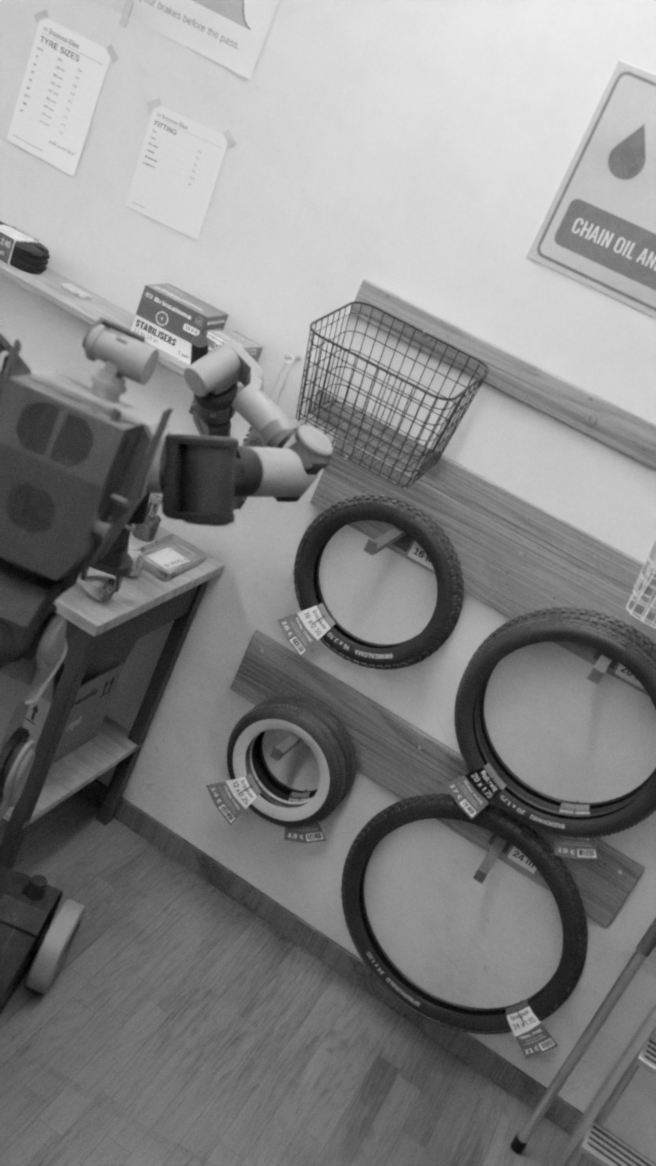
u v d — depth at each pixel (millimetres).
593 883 2660
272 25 2515
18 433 1915
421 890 2869
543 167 2359
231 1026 2723
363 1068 2770
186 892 3053
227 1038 2688
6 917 2499
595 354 2402
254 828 3028
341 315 2604
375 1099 2704
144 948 2827
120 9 2646
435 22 2379
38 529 2036
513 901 2774
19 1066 2415
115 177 2750
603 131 2295
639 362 2372
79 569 1949
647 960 2672
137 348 1944
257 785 2829
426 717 2753
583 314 2394
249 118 2584
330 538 2693
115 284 2817
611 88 2272
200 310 2610
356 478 2661
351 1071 2748
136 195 2736
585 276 2371
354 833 2909
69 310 2681
